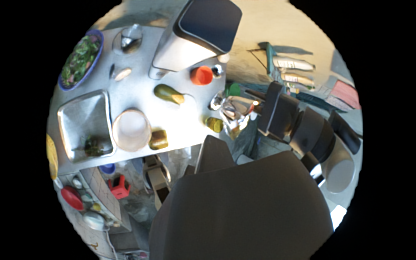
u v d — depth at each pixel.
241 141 2.520
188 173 0.090
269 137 2.610
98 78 0.160
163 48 0.094
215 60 0.439
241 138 2.462
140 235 0.961
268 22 0.121
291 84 0.467
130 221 0.983
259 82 1.106
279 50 0.277
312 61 0.176
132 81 0.264
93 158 0.219
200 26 0.058
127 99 0.279
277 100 0.134
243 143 2.642
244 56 0.504
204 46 0.084
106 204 0.572
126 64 0.216
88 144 0.185
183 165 1.582
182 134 0.496
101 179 0.704
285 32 0.126
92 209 0.361
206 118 0.555
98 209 0.410
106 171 0.749
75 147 0.148
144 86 0.303
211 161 0.055
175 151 1.394
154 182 0.543
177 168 1.524
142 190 1.223
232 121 0.246
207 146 0.065
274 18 0.084
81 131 0.166
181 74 0.374
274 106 0.143
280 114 0.141
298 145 0.115
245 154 3.033
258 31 0.203
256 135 3.040
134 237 0.727
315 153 0.085
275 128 0.162
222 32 0.073
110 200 0.719
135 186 1.127
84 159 0.185
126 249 0.432
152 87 0.325
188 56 0.119
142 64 0.257
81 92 0.122
